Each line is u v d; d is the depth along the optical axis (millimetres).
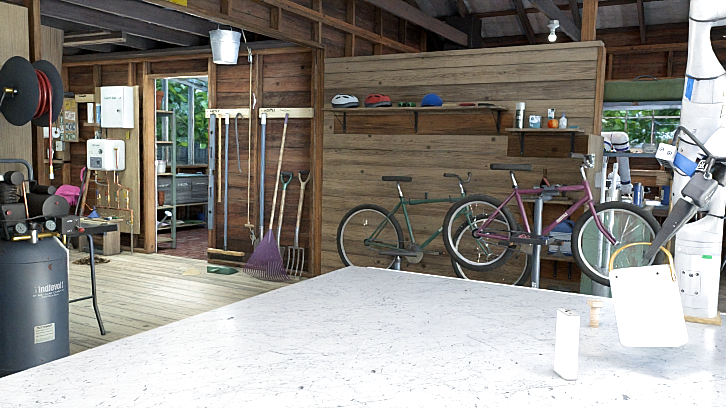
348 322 1309
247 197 6363
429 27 6208
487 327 1299
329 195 5755
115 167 6950
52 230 2866
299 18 5451
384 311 1405
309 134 5931
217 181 6552
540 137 4759
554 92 4687
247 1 4833
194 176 9012
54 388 930
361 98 5520
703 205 1036
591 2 4538
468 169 5063
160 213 9243
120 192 7160
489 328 1292
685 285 1402
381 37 6630
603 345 1199
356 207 5258
